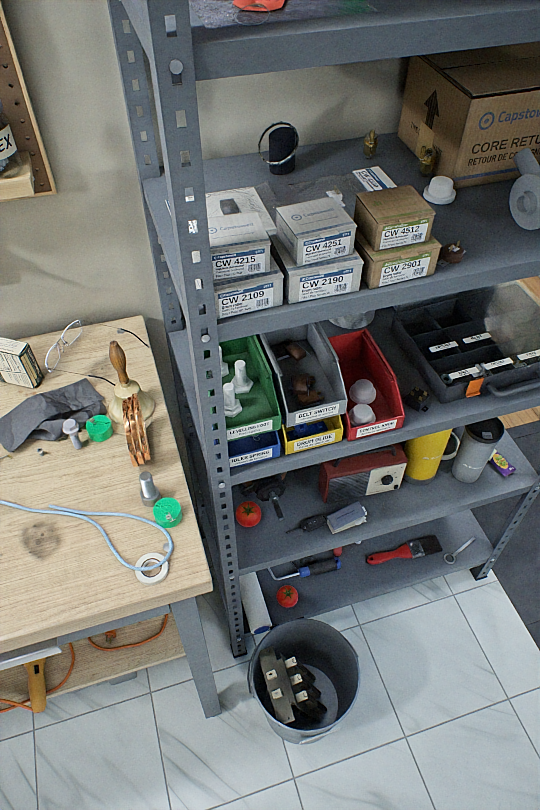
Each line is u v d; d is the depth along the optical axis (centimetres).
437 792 147.1
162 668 165.6
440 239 88.5
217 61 53.1
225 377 105.2
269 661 143.8
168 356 137.0
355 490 138.0
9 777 148.5
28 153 92.4
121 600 84.3
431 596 179.6
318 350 106.4
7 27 80.5
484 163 95.7
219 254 71.4
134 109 90.7
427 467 137.8
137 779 148.4
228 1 59.0
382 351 121.7
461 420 111.5
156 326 129.5
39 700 137.4
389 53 57.3
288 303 78.7
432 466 138.0
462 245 87.5
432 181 94.1
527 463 147.9
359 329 126.0
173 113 55.0
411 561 171.8
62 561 88.1
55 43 85.9
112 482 97.2
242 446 104.9
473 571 184.0
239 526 136.0
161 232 89.2
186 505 94.5
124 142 99.0
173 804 145.1
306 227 74.2
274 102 101.7
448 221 91.6
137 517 92.5
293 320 79.3
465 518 181.1
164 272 120.0
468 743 154.1
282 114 103.7
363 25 54.9
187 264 67.5
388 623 174.2
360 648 169.5
